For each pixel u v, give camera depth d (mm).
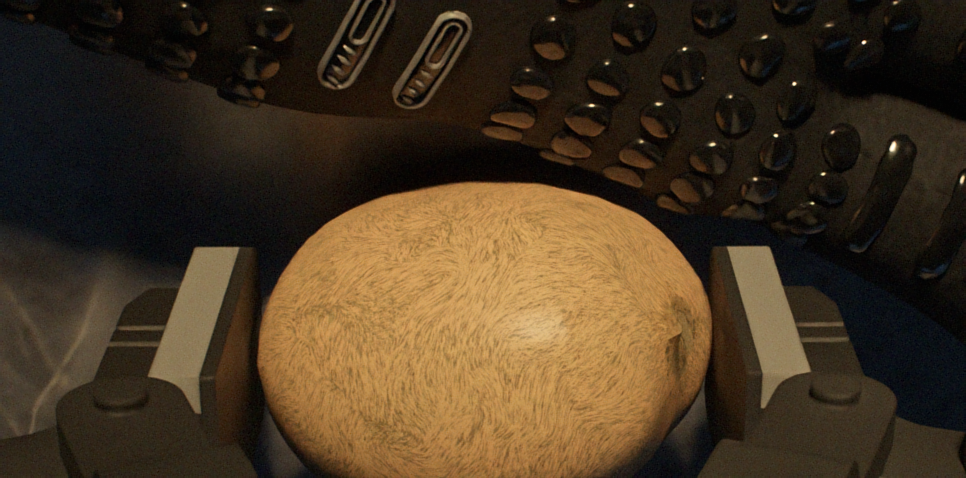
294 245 246
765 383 198
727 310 214
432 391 204
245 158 241
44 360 248
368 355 206
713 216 253
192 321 204
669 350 214
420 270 209
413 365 205
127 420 181
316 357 210
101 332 248
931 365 266
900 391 267
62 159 238
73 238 242
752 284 218
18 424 251
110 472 162
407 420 206
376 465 210
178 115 237
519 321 203
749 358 200
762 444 181
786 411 188
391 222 216
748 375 197
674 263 223
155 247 244
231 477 162
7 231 240
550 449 206
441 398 204
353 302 210
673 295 219
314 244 220
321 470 217
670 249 225
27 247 242
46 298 245
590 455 208
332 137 241
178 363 194
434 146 243
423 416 205
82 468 172
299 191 244
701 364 226
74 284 245
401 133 242
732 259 224
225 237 245
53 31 231
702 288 228
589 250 211
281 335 214
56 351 248
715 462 167
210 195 242
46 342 247
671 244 227
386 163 244
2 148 236
